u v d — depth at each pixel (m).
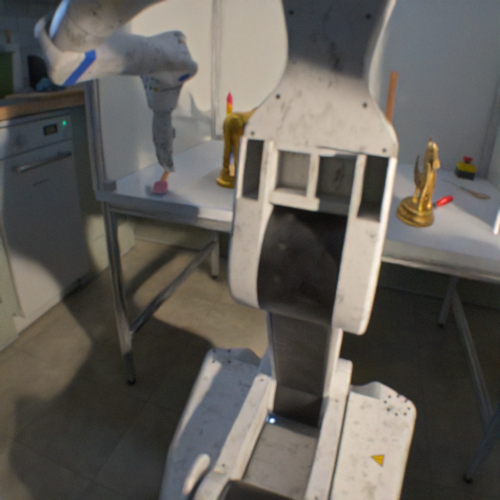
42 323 1.626
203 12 1.459
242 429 0.681
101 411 1.231
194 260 1.770
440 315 1.733
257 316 1.773
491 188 1.304
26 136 1.327
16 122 1.276
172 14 1.245
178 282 1.596
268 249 0.485
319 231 0.477
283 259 0.479
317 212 0.503
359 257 0.444
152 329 1.647
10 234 1.338
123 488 0.994
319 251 0.467
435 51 1.347
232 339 1.617
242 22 1.541
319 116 0.440
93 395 1.290
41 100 1.356
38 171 1.424
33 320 1.630
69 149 1.573
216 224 0.974
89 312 1.726
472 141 1.426
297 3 0.412
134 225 2.222
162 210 0.993
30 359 1.417
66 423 1.171
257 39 1.551
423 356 1.552
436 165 0.867
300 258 0.472
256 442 0.776
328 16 0.405
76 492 0.966
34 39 1.853
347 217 0.492
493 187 1.321
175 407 1.274
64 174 1.572
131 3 0.486
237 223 0.488
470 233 0.886
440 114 1.430
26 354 1.440
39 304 1.541
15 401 1.224
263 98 1.644
